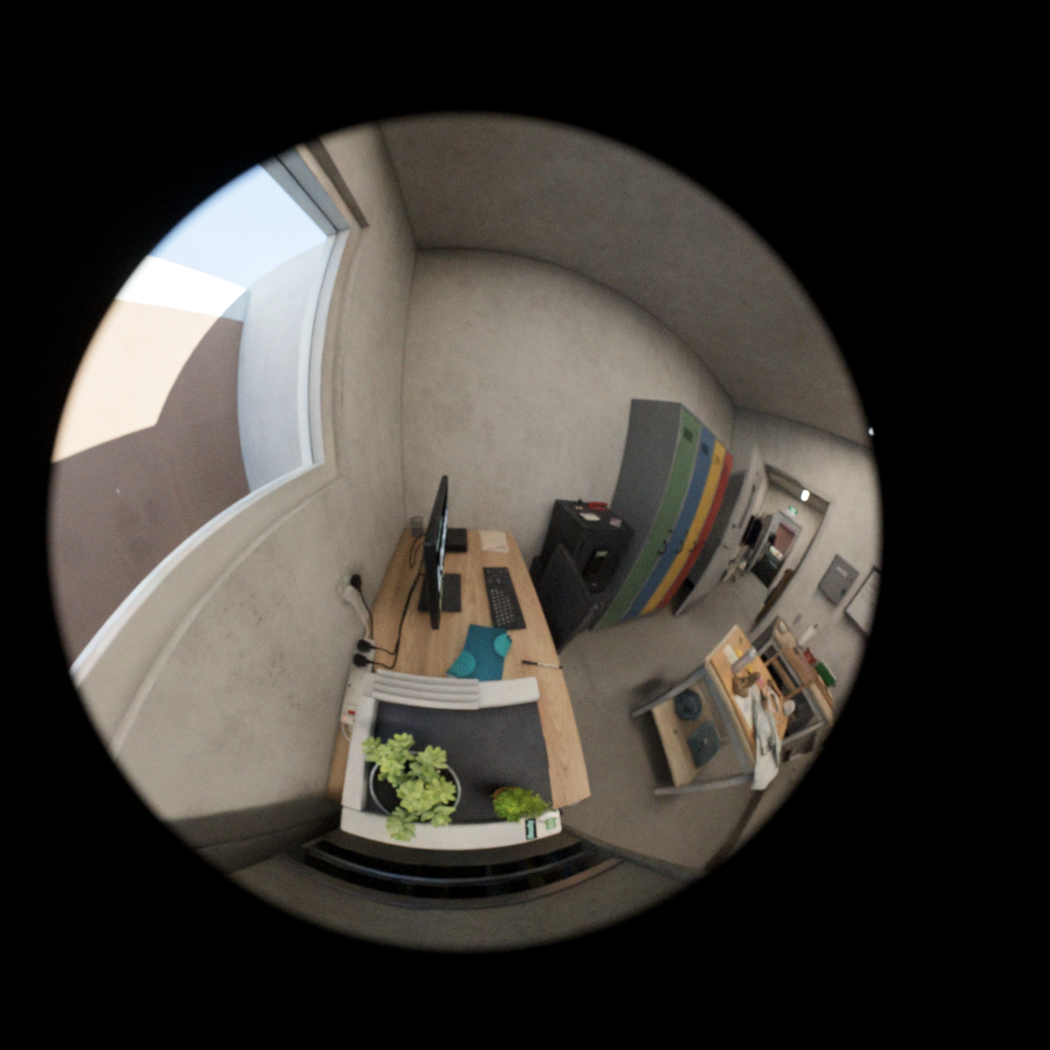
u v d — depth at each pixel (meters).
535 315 0.670
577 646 1.304
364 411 0.574
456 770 0.191
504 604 0.787
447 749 0.230
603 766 0.436
